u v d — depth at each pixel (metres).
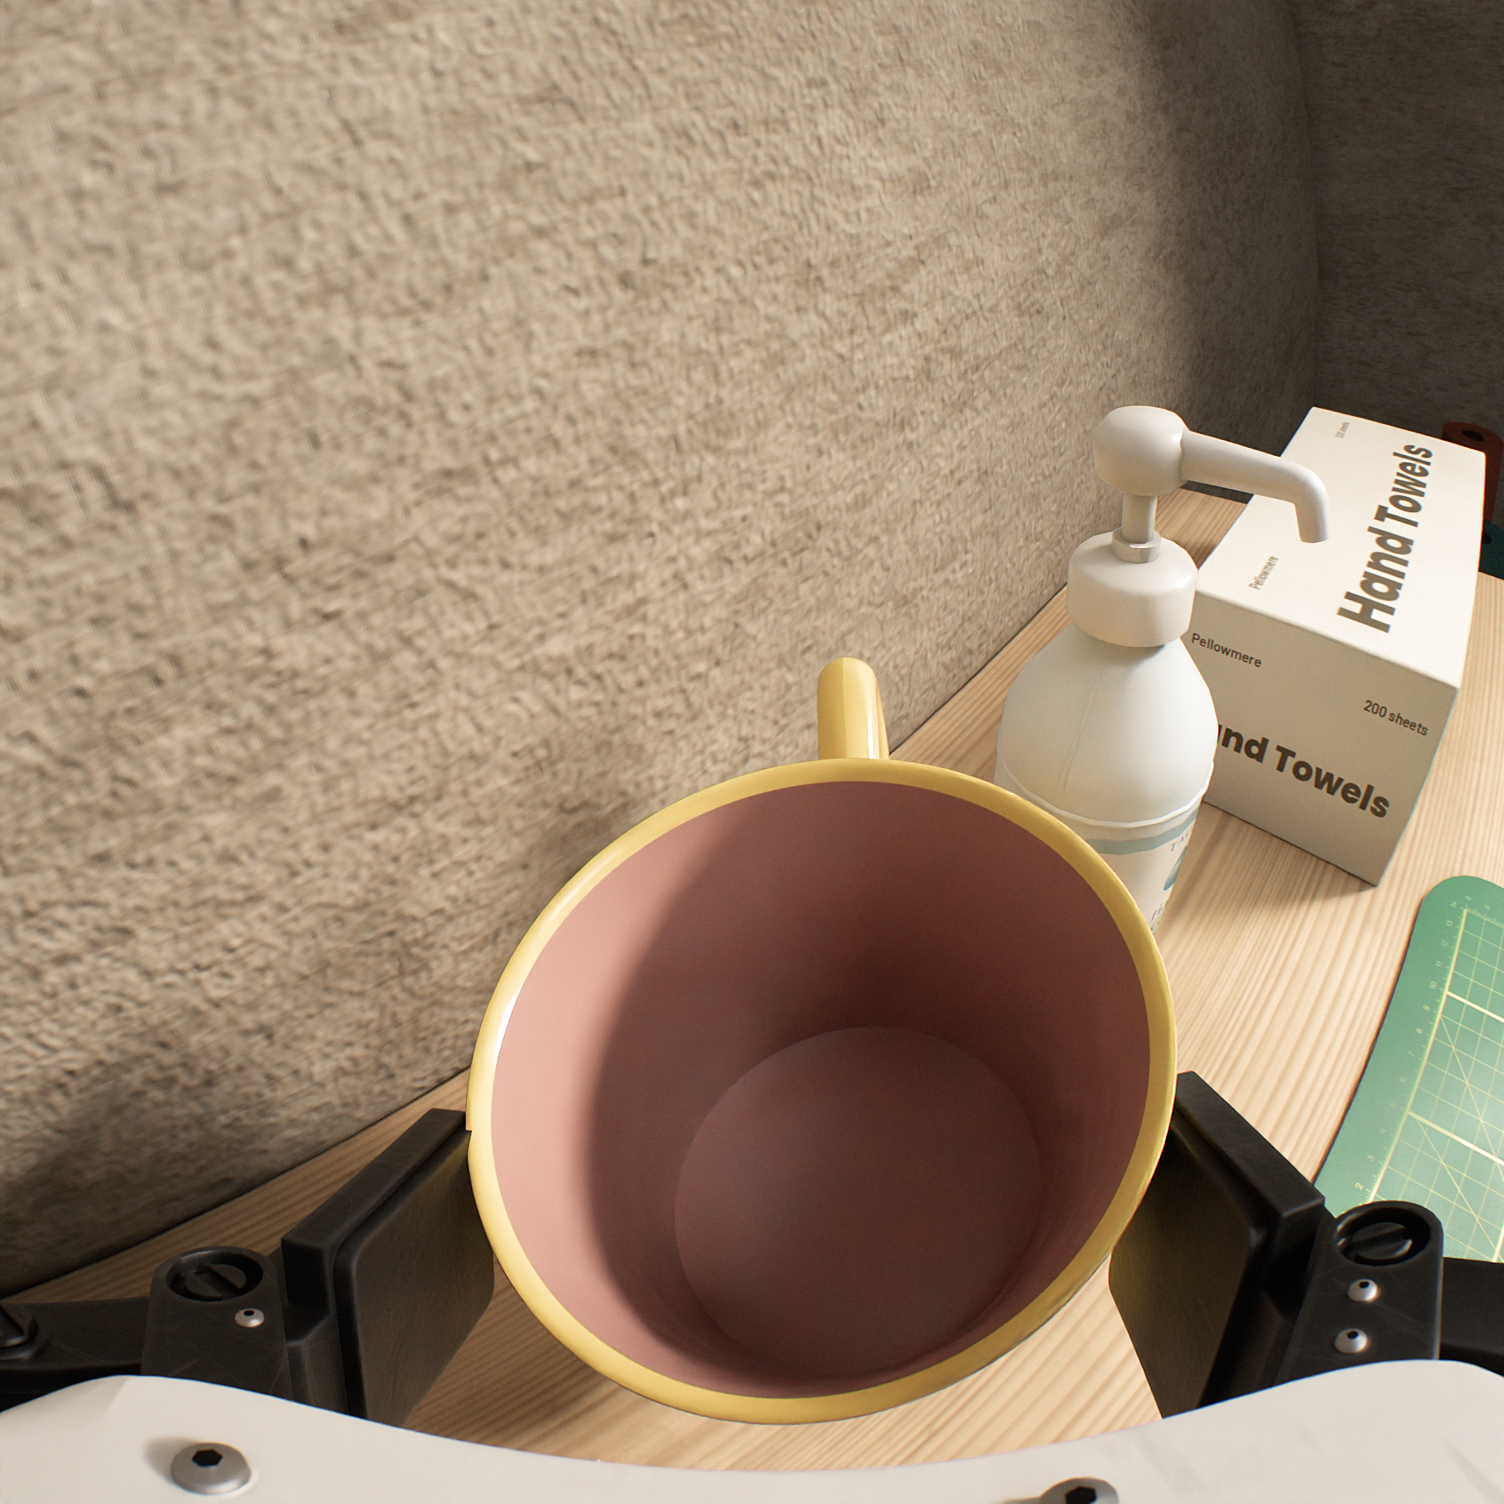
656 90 0.197
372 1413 0.062
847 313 0.249
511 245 0.189
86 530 0.162
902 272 0.259
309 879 0.207
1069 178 0.309
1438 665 0.138
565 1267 0.085
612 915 0.122
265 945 0.206
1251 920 0.183
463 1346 0.165
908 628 0.310
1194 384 0.457
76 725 0.170
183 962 0.196
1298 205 0.644
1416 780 0.144
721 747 0.269
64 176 0.143
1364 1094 0.110
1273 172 0.550
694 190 0.210
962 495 0.308
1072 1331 0.112
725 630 0.255
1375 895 0.159
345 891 0.213
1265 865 0.197
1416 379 0.667
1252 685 0.204
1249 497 0.633
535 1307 0.073
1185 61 0.380
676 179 0.206
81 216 0.147
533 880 0.244
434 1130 0.093
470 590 0.207
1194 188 0.407
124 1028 0.192
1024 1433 0.094
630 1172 0.128
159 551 0.170
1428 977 0.121
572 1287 0.081
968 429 0.300
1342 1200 0.091
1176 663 0.153
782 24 0.211
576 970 0.119
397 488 0.192
